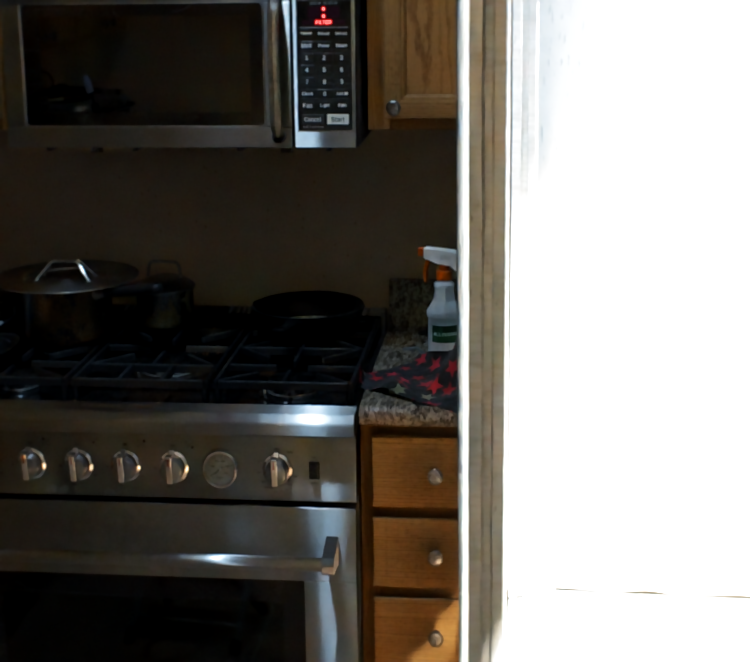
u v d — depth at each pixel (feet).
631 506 8.388
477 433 5.276
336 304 11.578
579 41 7.872
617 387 8.238
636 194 8.014
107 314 11.151
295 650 10.264
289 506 10.048
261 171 11.795
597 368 8.228
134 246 12.041
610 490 8.364
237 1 10.225
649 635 7.958
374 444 9.991
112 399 10.399
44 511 10.239
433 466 9.978
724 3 7.741
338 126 10.326
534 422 8.351
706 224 7.986
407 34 10.414
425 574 10.148
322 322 10.884
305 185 11.780
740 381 8.161
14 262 12.181
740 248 8.004
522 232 8.000
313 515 10.029
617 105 7.915
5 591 10.411
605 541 8.431
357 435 9.985
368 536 10.211
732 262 8.025
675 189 7.970
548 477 8.416
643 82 7.886
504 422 5.254
